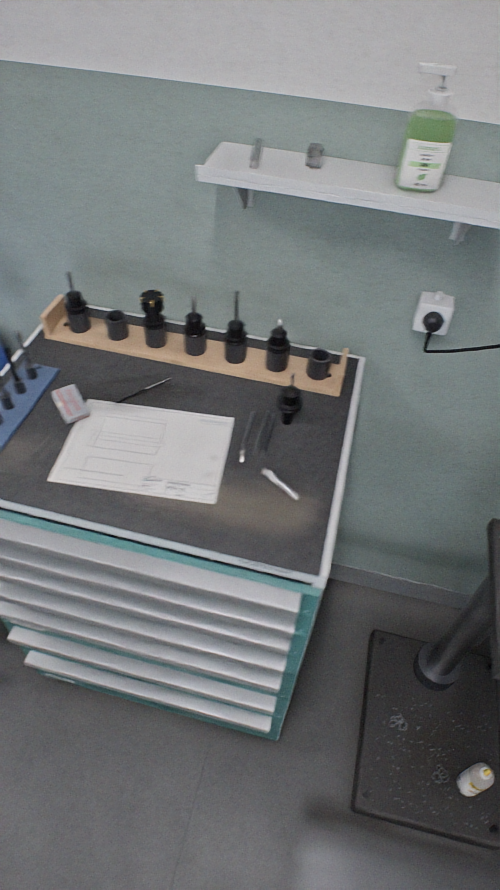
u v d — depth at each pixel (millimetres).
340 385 1138
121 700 1685
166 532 925
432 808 1481
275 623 958
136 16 889
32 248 1272
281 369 1182
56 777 1540
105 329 1257
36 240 1253
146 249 1203
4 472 991
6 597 1161
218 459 1034
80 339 1230
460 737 1604
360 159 968
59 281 1323
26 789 1516
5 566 1091
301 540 927
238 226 1114
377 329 1210
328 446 1069
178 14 874
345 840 1474
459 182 931
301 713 1685
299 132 959
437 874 1432
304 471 1025
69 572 1003
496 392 1253
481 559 1714
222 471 1016
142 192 1109
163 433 1071
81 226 1199
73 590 1065
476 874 1435
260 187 893
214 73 924
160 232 1165
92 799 1509
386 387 1319
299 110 934
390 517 1671
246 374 1179
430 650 1712
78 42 937
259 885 1401
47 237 1240
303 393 1164
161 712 1668
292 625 957
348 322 1214
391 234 1051
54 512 940
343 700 1716
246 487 995
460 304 1120
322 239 1091
